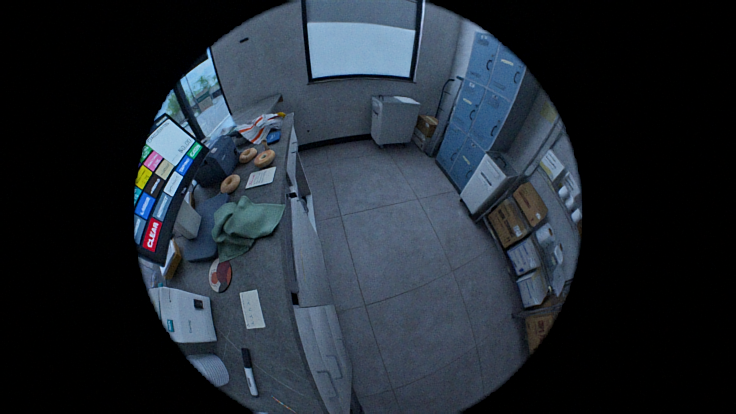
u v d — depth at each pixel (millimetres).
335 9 519
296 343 210
